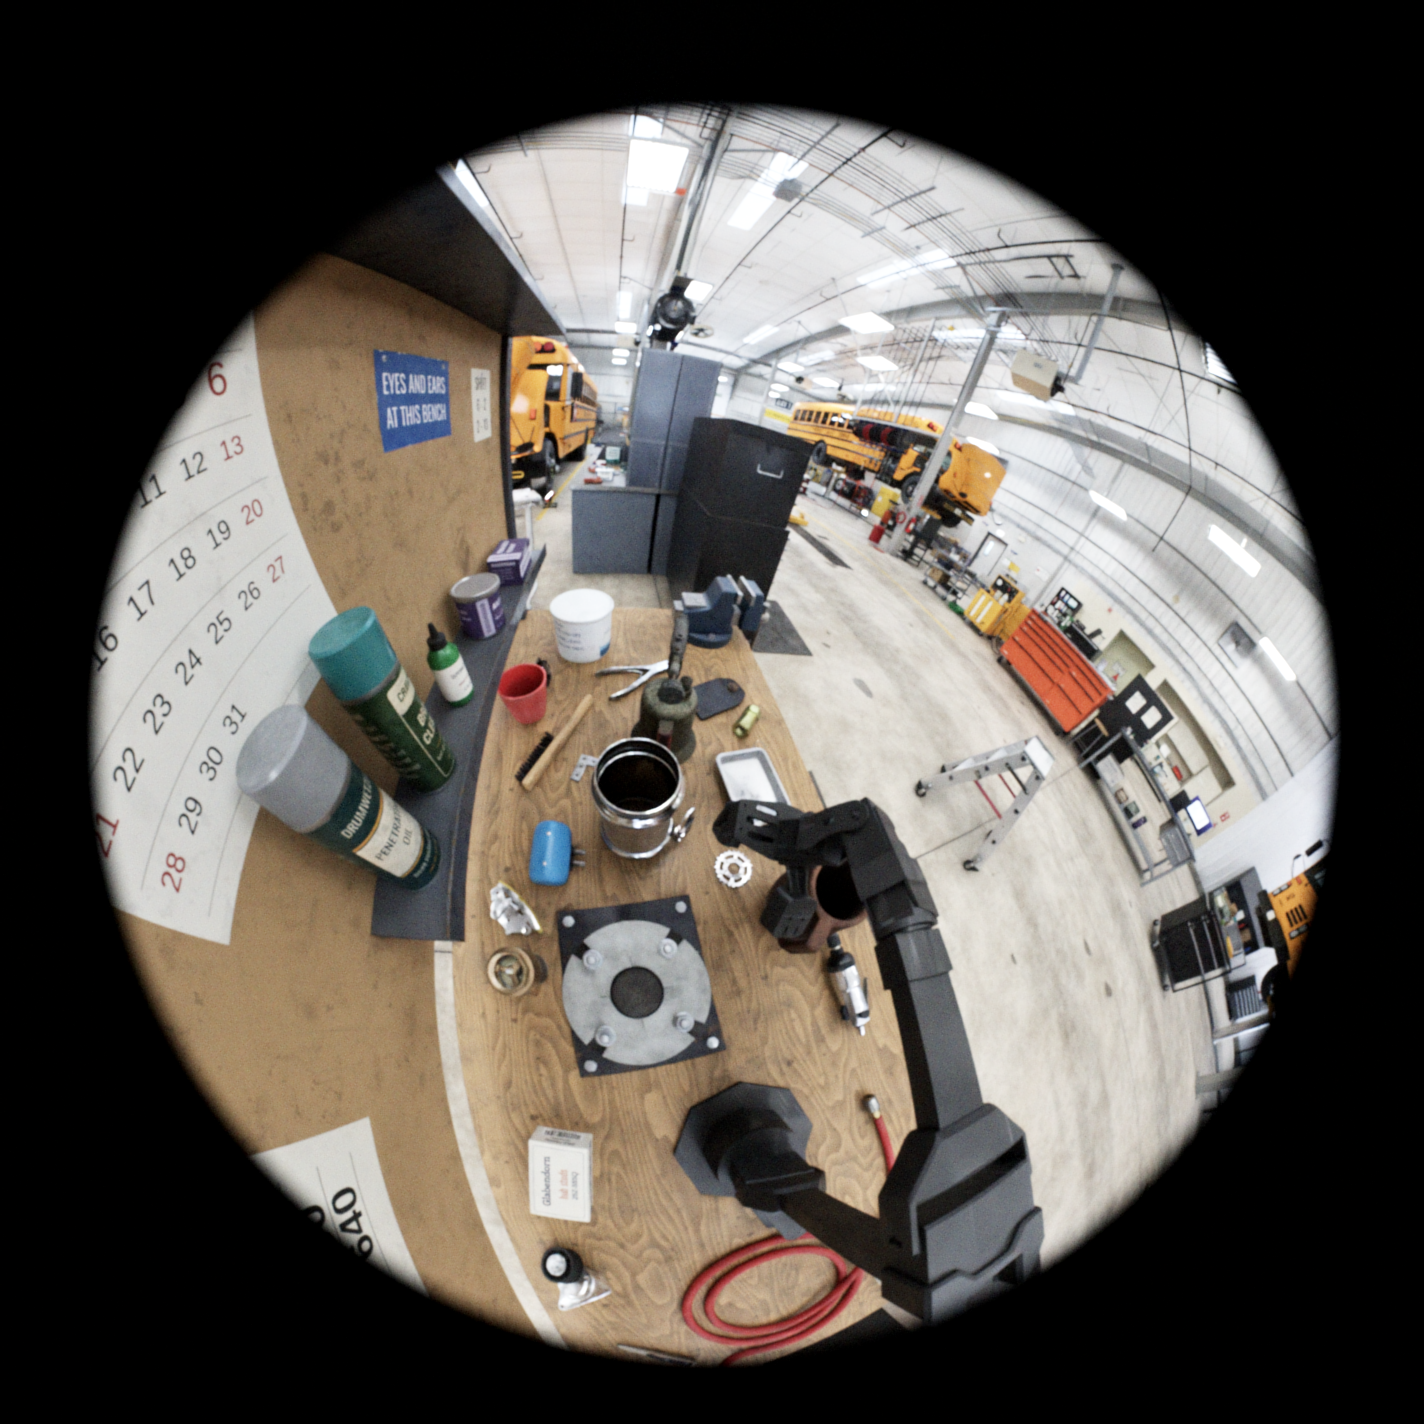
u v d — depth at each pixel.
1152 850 2.440
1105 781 2.660
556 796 0.556
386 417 0.141
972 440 6.708
